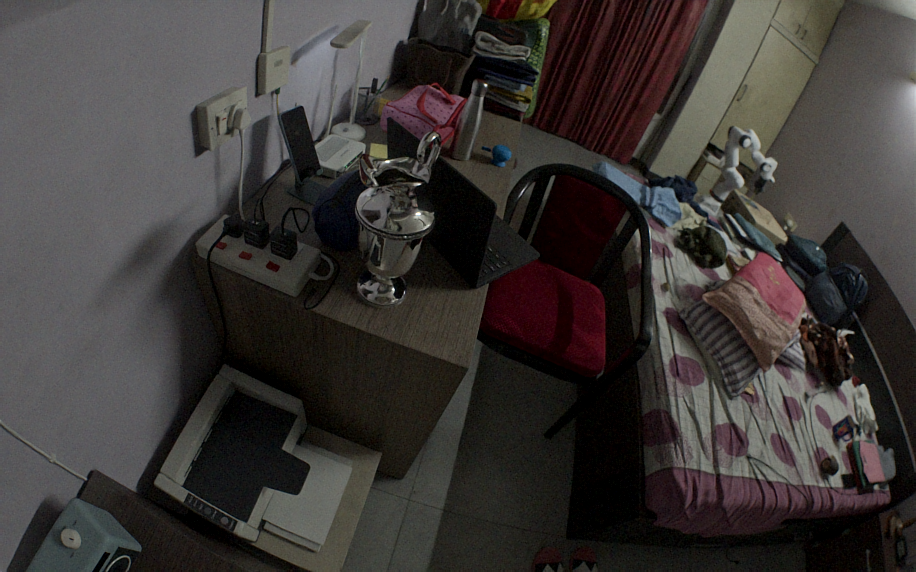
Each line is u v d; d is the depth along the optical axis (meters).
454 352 0.611
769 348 0.990
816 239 2.078
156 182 0.465
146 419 0.567
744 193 3.139
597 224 1.227
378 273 0.573
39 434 0.289
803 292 1.806
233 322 0.706
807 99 2.259
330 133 1.013
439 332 0.632
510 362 1.561
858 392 1.195
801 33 1.970
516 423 1.366
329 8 0.734
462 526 1.052
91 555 0.245
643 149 3.514
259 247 0.604
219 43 0.470
